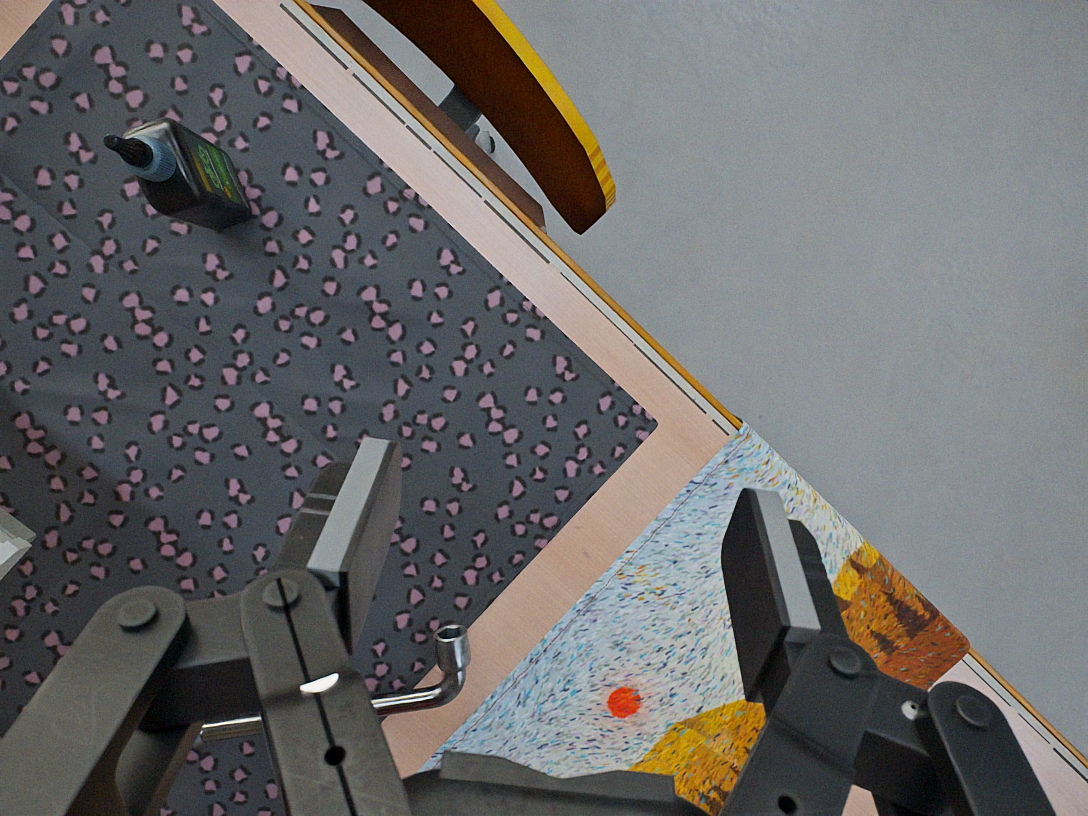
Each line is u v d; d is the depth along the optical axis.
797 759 0.094
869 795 0.594
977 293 1.349
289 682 0.098
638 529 0.543
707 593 0.555
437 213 0.496
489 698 0.547
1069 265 1.361
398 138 0.488
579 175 0.509
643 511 0.541
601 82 1.227
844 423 1.355
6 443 0.487
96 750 0.087
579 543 0.539
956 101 1.296
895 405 1.361
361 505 0.128
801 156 1.280
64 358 0.483
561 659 0.549
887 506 1.387
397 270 0.499
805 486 0.551
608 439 0.530
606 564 0.544
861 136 1.287
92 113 0.465
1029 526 1.425
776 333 1.318
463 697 0.546
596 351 0.522
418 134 0.489
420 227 0.496
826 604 0.130
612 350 0.523
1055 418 1.400
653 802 0.093
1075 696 1.488
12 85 0.459
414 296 0.502
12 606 0.501
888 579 0.565
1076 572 1.450
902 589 0.568
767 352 1.321
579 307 0.516
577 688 0.554
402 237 0.496
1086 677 1.485
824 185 1.291
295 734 0.087
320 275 0.494
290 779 0.083
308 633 0.104
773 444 1.346
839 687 0.110
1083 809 0.619
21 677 0.508
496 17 0.443
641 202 1.261
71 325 0.481
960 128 1.304
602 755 0.563
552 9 1.203
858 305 1.327
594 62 1.222
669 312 1.292
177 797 0.532
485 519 0.528
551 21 1.206
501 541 0.532
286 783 0.082
